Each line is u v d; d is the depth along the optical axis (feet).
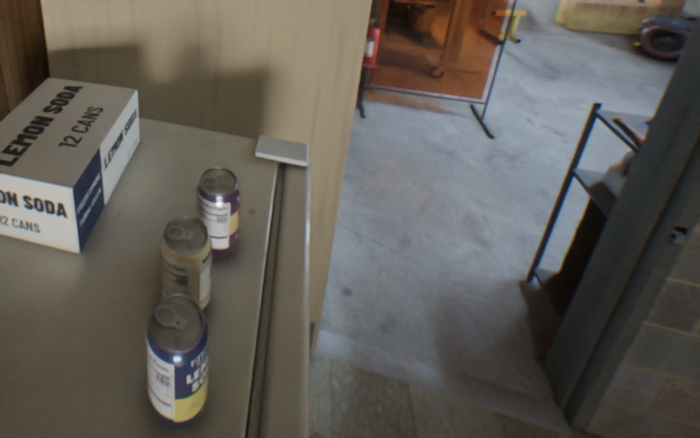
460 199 8.505
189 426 1.411
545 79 13.002
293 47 3.976
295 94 4.173
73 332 1.693
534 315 6.356
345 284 6.839
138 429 1.405
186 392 1.316
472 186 8.836
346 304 6.535
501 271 7.030
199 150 2.737
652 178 4.298
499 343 5.996
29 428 1.409
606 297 4.684
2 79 3.150
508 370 5.681
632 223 4.488
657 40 13.989
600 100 11.872
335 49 4.124
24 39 3.359
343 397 5.413
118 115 2.427
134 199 2.349
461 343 6.000
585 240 6.133
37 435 1.392
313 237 4.973
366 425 5.146
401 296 6.646
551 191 8.687
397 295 6.662
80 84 2.763
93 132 2.279
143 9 3.433
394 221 8.008
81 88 2.715
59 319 1.742
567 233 7.723
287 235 2.133
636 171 4.502
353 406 5.324
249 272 1.931
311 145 4.465
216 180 1.949
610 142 10.144
